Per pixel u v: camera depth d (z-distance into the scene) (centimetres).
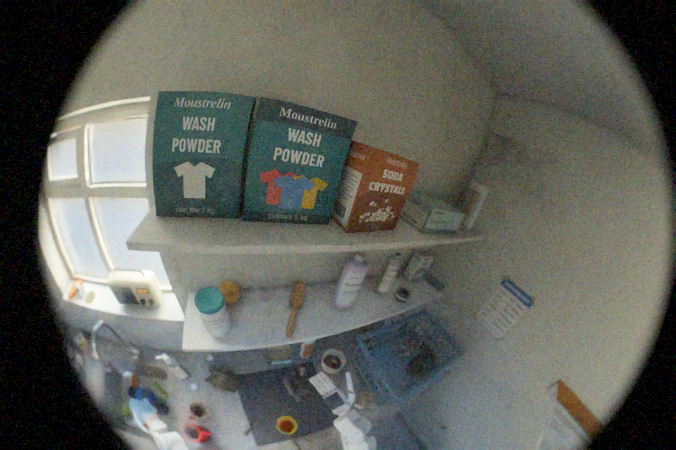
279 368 70.8
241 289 56.3
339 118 31.5
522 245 66.8
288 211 36.4
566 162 45.7
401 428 101.0
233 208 31.3
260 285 60.7
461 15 29.3
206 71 23.4
